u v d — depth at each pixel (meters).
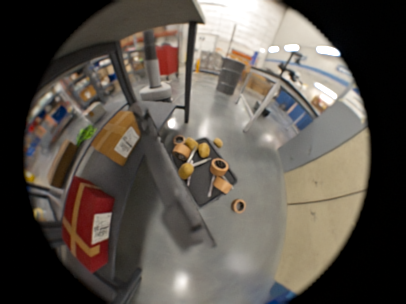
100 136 0.269
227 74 1.090
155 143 0.159
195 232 0.085
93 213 0.129
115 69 0.311
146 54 0.380
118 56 0.223
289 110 2.262
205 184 0.450
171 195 0.129
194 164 0.469
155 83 0.683
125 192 0.296
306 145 0.430
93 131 0.423
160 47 0.836
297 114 1.692
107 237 0.148
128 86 0.486
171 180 0.117
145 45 0.298
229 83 1.226
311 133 0.367
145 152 0.162
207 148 0.495
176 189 0.111
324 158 0.224
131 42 2.422
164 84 0.805
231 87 1.296
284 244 0.278
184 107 0.664
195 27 0.141
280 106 2.212
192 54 0.288
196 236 0.099
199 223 0.101
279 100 2.647
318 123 0.275
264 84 2.107
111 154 0.264
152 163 0.152
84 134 0.381
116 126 0.309
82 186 0.154
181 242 0.050
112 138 0.274
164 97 0.802
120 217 0.235
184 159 0.480
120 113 0.362
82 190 0.147
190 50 0.266
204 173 0.481
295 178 0.509
